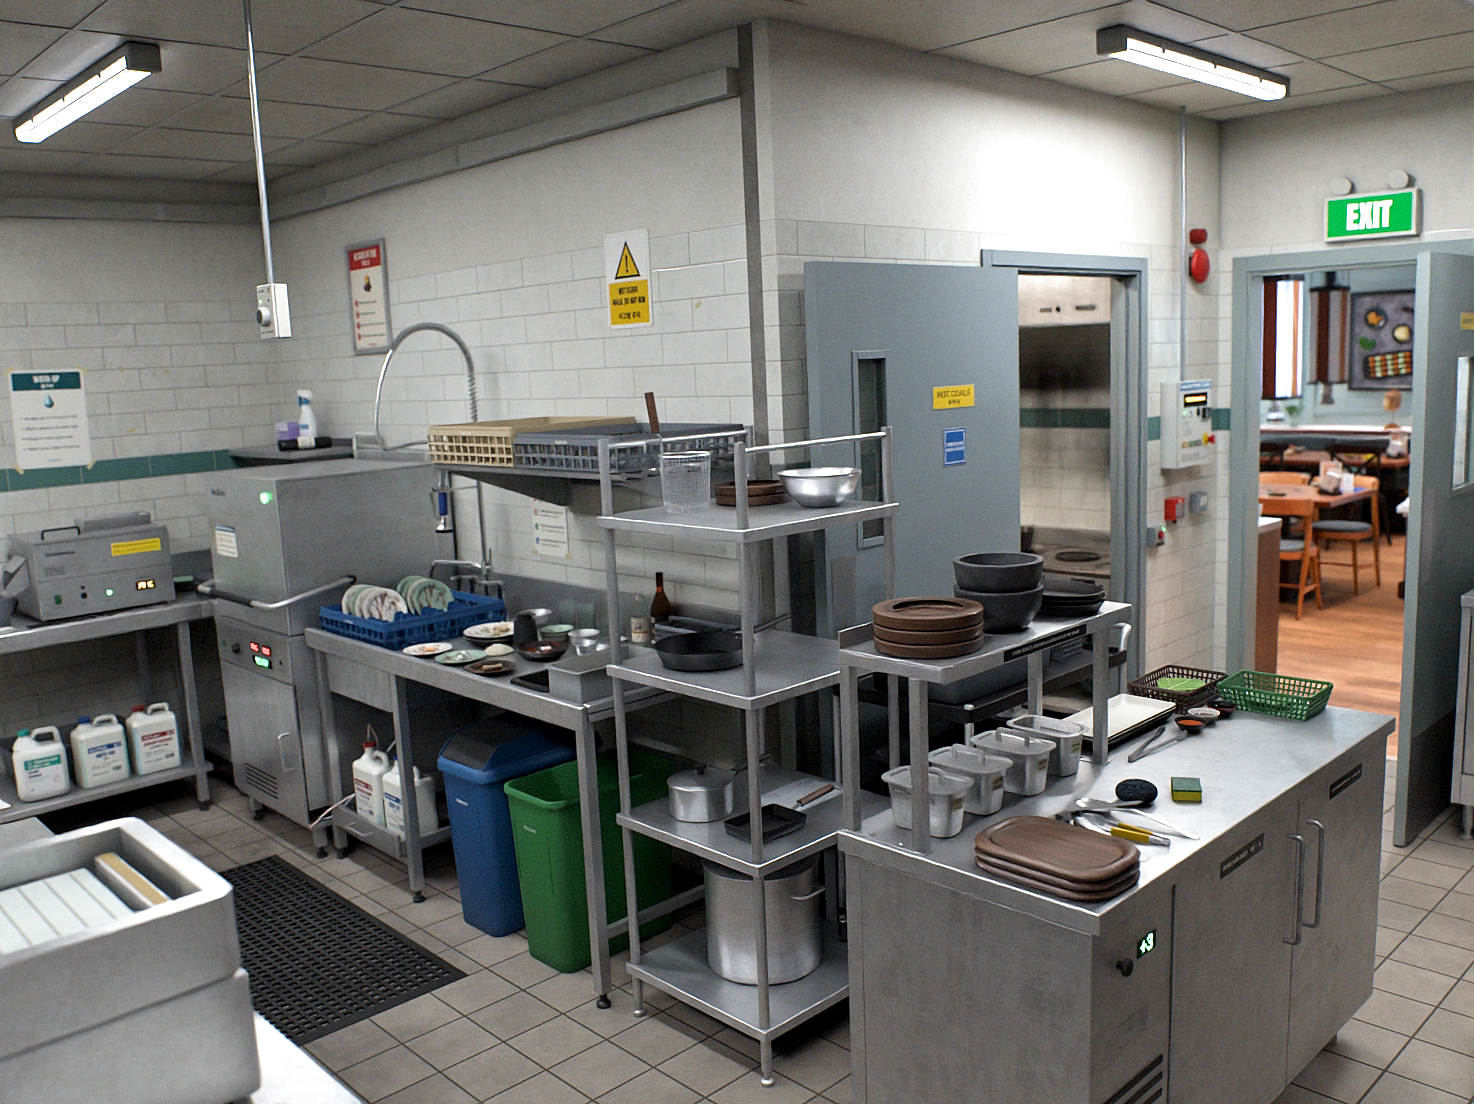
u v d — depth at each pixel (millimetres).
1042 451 6201
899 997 2394
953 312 3920
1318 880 2665
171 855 1666
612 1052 3273
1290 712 3004
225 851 4789
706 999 3217
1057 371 6072
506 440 3727
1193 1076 2379
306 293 5665
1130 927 2148
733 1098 3042
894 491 3790
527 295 4404
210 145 4821
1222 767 2692
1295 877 2658
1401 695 4235
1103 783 2632
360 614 4450
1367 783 2923
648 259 3898
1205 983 2376
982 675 3412
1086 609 2559
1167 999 2278
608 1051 3278
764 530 2888
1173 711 3031
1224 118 5241
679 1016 3441
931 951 2317
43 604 4914
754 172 3519
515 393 4545
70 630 4792
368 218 5153
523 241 4375
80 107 3721
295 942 3968
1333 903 2835
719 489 3343
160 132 4512
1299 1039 2766
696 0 3208
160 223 5552
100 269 5393
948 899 2269
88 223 5341
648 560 4119
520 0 3131
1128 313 4968
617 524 3176
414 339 5016
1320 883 2664
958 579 2477
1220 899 2388
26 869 1702
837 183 3655
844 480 3152
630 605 4186
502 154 4311
